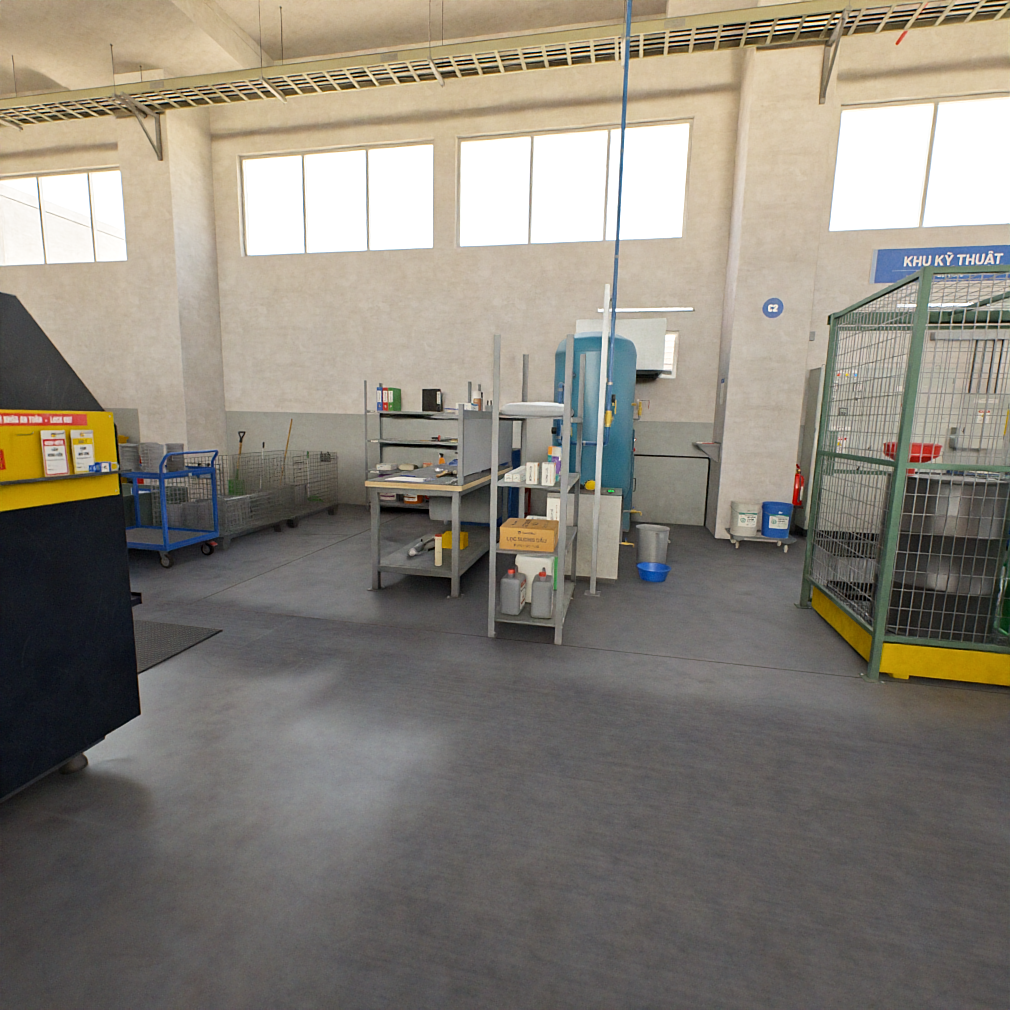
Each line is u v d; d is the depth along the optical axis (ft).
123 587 6.730
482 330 24.341
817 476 12.737
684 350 22.693
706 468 23.177
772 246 19.159
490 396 24.691
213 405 26.823
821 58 18.075
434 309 24.661
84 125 27.036
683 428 23.142
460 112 23.214
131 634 6.878
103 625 6.495
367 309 25.323
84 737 6.338
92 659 6.382
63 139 27.394
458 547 13.121
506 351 24.250
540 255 23.360
